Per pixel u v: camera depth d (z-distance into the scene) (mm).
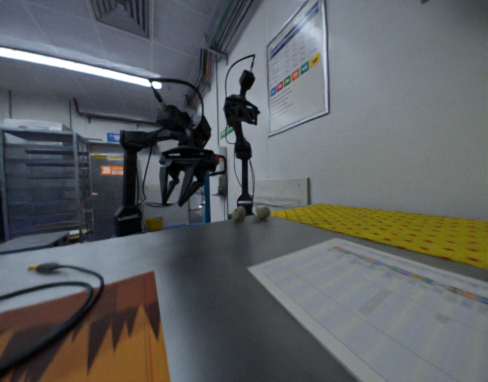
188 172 306
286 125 1002
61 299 144
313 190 856
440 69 439
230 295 154
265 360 95
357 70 641
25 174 1296
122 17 1521
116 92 2793
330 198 773
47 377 80
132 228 601
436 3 430
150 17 1533
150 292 156
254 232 346
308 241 284
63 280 179
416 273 166
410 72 500
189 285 171
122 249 271
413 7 477
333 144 749
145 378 84
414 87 494
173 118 276
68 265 198
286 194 1008
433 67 452
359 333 105
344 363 87
